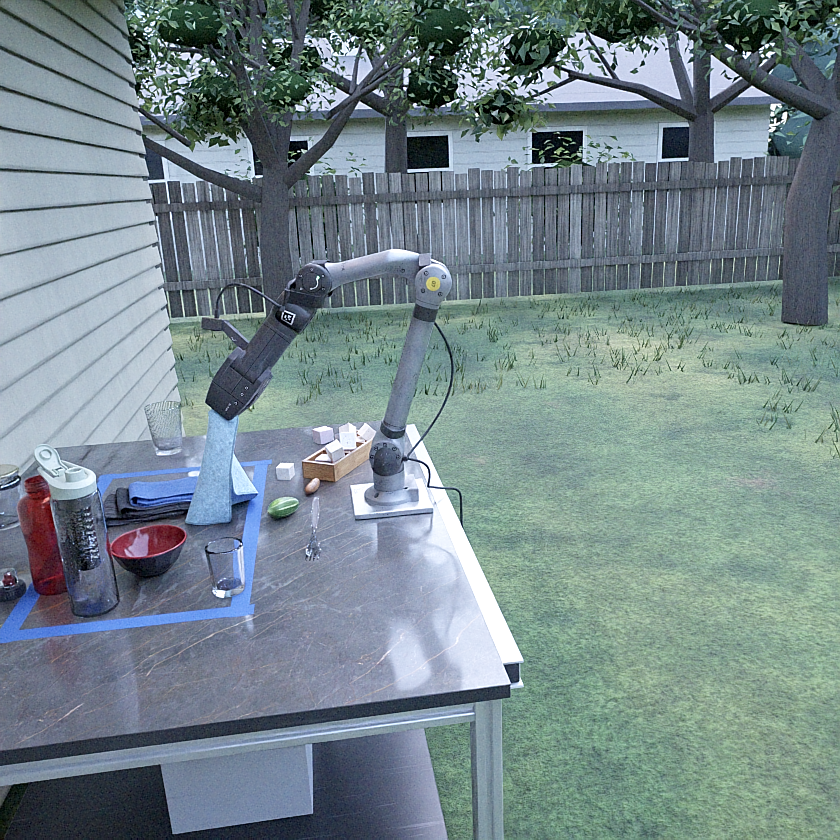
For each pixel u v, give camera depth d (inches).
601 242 360.19
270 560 53.48
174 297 340.56
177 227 332.31
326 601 47.90
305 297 56.37
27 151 94.69
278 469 67.85
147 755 38.03
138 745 37.19
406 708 38.87
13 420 83.59
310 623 45.57
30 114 96.76
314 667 41.39
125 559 49.86
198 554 54.82
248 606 47.69
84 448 78.87
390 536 56.32
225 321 59.30
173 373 173.67
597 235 358.96
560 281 362.86
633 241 362.18
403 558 52.94
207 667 41.80
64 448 79.14
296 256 342.76
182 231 333.06
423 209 344.53
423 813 58.90
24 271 90.54
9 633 45.87
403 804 59.83
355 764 64.17
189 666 41.95
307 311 57.04
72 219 110.24
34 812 60.61
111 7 143.74
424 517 59.25
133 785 62.94
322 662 41.80
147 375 148.93
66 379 101.57
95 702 39.31
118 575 52.30
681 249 366.57
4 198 86.19
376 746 66.11
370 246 345.99
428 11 254.31
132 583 51.15
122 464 73.72
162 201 328.46
